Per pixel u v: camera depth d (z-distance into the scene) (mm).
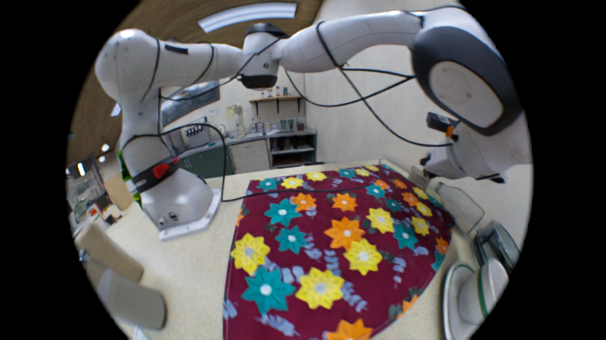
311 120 1544
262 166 1499
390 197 194
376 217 155
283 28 583
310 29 67
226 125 1582
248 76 178
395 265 73
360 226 146
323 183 265
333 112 867
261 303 56
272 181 281
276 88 1338
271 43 118
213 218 157
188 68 65
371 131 492
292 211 189
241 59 141
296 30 643
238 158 1363
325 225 158
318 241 133
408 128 260
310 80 1209
